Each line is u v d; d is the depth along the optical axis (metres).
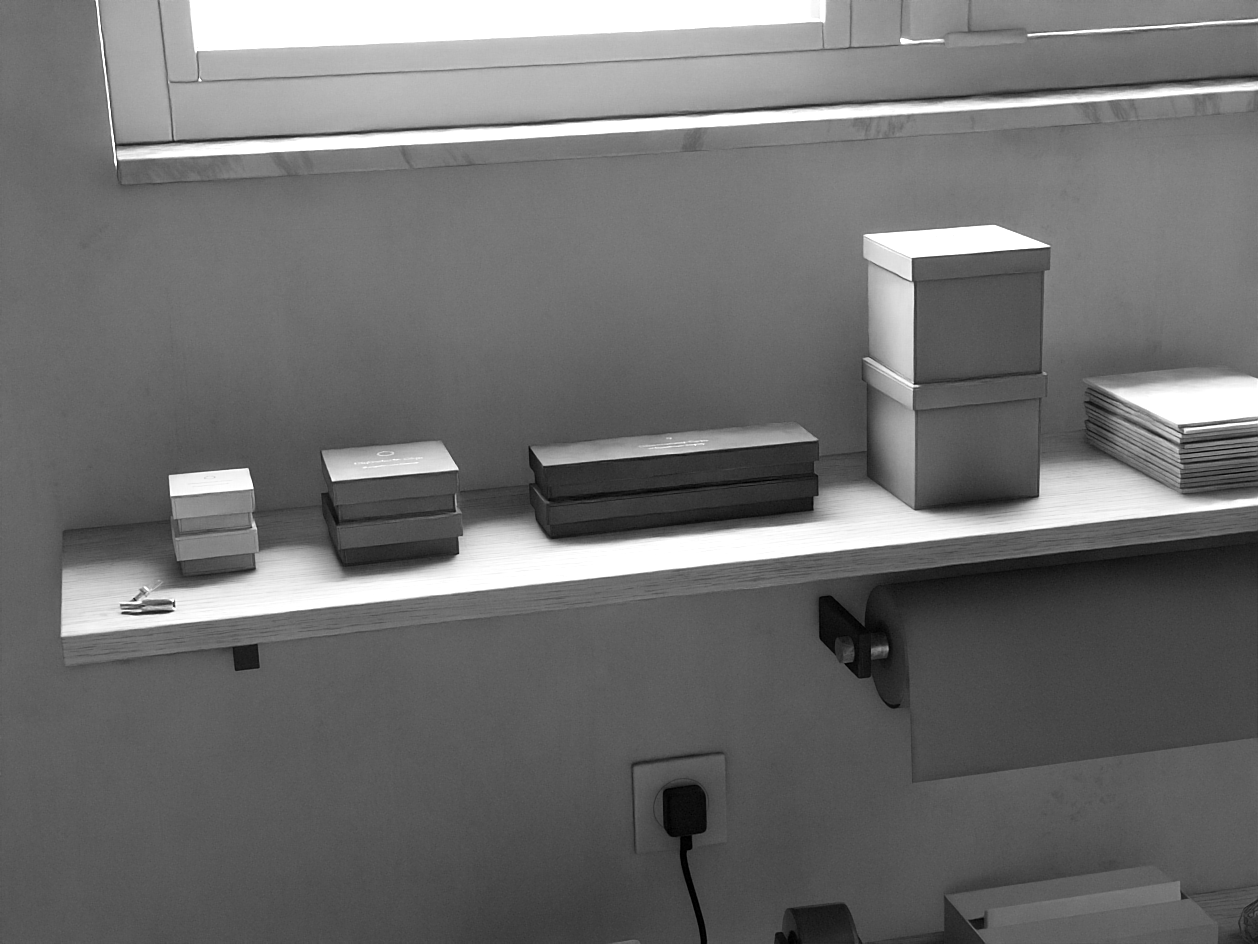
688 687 1.873
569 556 1.588
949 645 1.770
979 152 1.802
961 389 1.651
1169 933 1.886
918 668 1.765
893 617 1.781
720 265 1.773
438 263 1.714
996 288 1.639
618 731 1.868
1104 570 1.828
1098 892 1.955
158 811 1.785
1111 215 1.847
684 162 1.741
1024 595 1.797
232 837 1.807
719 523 1.656
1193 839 2.048
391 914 1.863
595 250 1.743
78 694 1.740
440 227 1.707
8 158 1.614
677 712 1.877
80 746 1.753
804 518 1.661
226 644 1.487
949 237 1.689
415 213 1.699
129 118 1.686
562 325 1.754
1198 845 2.051
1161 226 1.862
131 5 1.664
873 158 1.780
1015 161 1.812
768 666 1.887
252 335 1.694
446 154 1.670
